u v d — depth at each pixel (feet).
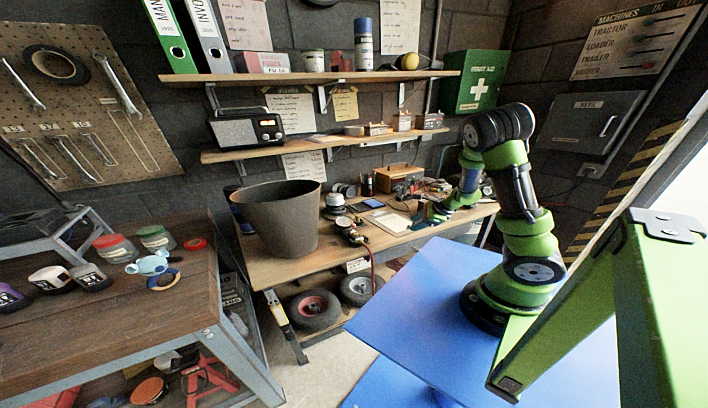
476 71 3.954
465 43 4.081
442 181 4.275
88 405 2.572
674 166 3.622
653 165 3.469
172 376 3.014
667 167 3.683
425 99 4.346
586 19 3.402
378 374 3.416
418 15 3.499
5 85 2.214
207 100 2.997
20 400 1.510
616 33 3.187
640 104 3.268
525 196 1.200
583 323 0.694
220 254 4.146
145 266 1.762
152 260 1.801
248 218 2.267
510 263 1.364
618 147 3.557
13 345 1.569
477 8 3.839
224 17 2.640
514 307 1.491
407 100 4.197
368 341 1.629
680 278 0.357
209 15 2.051
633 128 3.402
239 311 3.916
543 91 4.127
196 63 2.755
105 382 2.994
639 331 0.307
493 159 1.180
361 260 4.610
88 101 2.496
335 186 4.216
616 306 0.396
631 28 3.069
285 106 3.395
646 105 3.190
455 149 5.402
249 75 2.386
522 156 1.140
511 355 0.992
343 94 3.653
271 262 2.598
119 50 2.450
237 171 3.606
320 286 4.419
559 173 4.371
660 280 0.356
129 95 2.604
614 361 1.420
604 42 3.305
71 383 1.604
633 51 3.073
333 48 3.270
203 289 1.956
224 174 3.549
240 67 2.548
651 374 0.254
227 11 2.624
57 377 1.493
